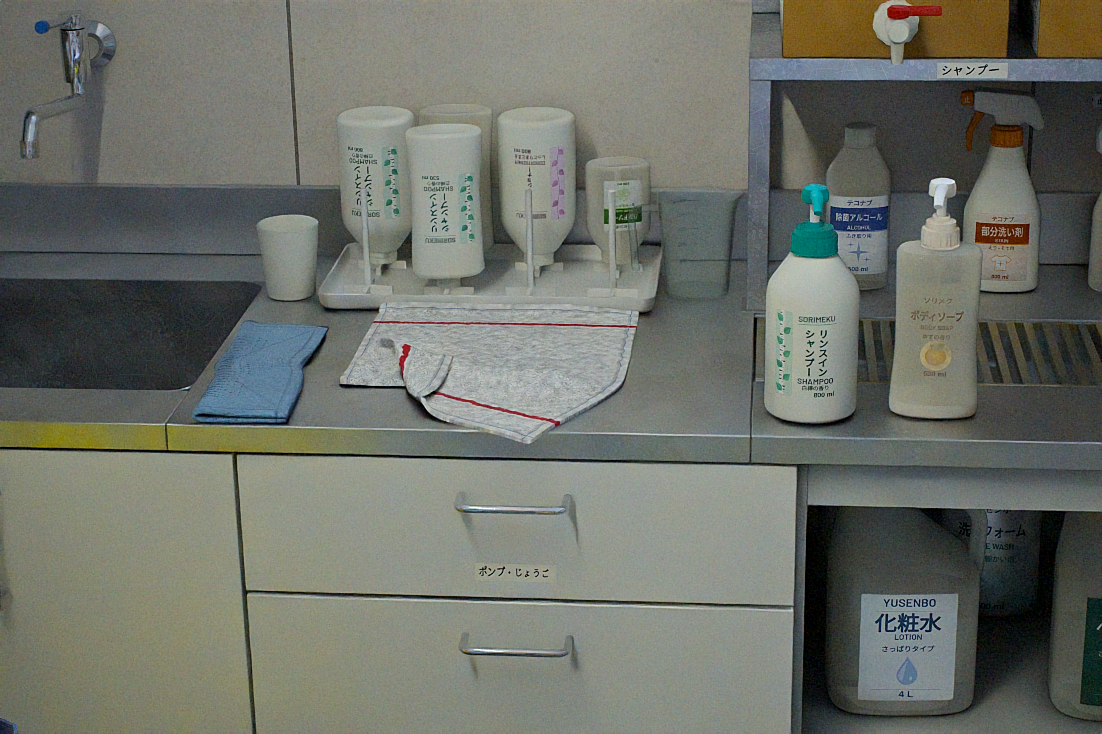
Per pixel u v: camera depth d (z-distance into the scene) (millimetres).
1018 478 2210
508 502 2254
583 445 2220
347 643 2329
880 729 2423
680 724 2322
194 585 2324
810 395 2206
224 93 2755
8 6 2744
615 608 2283
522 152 2612
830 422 2228
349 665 2338
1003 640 2616
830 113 2686
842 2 2357
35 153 2511
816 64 2380
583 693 2321
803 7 2362
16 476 2301
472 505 2221
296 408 2293
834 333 2187
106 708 2386
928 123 2678
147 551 2315
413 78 2724
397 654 2328
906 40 2306
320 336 2475
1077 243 2694
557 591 2283
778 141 2705
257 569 2310
